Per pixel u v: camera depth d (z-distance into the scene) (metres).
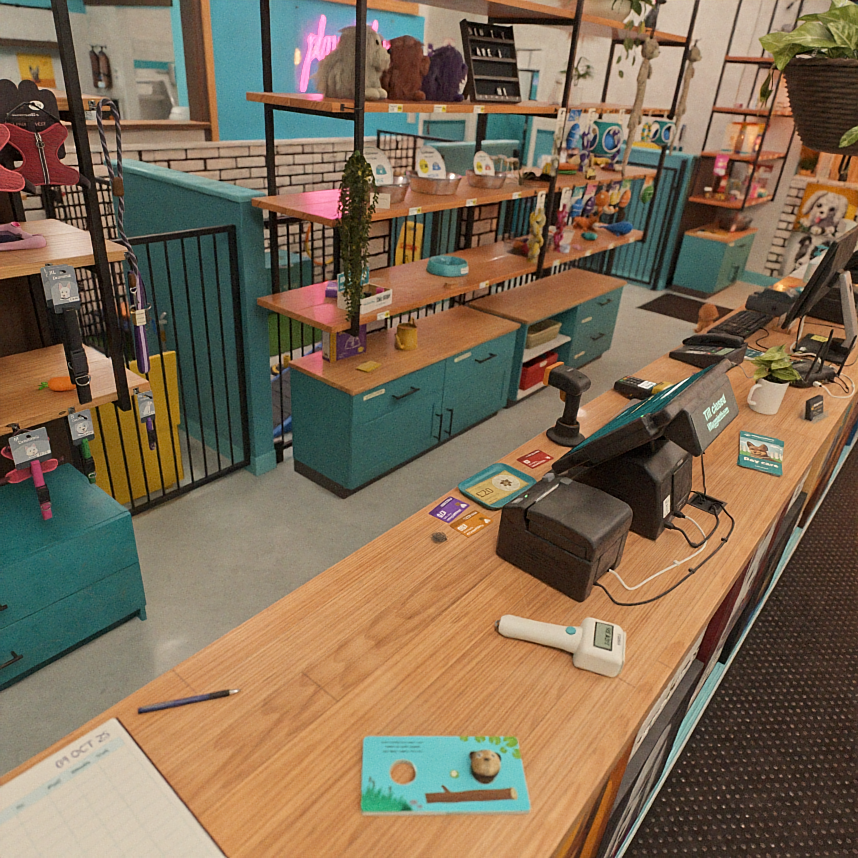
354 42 2.252
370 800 0.840
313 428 3.023
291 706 0.964
